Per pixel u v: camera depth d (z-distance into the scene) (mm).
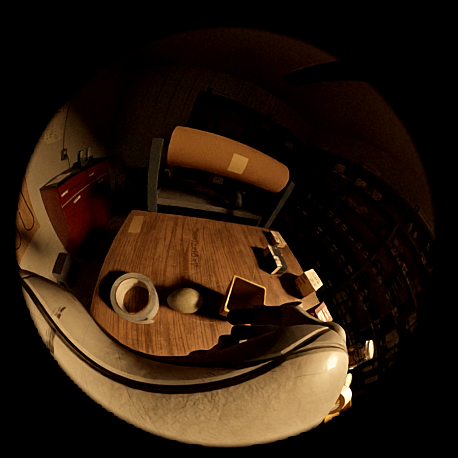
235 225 579
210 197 841
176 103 995
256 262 441
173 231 412
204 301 273
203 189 916
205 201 769
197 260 361
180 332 195
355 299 862
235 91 986
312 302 366
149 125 1130
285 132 1353
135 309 189
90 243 796
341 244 1192
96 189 772
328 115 747
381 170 489
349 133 742
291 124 1476
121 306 160
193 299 217
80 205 556
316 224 1413
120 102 522
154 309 187
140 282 217
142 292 226
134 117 908
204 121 1328
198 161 360
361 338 414
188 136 292
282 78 458
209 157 352
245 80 797
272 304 322
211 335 212
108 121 603
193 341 189
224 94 806
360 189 755
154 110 965
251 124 1309
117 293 166
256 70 476
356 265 927
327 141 1298
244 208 895
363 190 698
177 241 386
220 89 936
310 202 1882
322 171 1485
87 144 485
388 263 491
